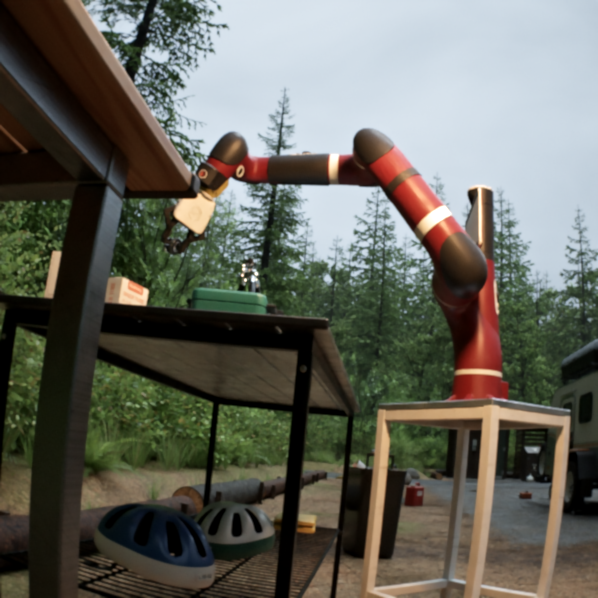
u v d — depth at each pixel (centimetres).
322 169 165.8
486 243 157.1
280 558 76.7
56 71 22.6
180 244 159.1
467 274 136.1
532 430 2120.1
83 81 23.5
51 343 26.9
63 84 23.7
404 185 142.4
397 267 3864.4
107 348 124.5
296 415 81.3
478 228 150.2
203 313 81.2
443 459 2366.5
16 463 284.0
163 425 587.2
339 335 2990.8
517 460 2053.6
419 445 2526.6
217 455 671.1
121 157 29.9
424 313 4159.8
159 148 29.7
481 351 147.8
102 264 28.7
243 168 164.5
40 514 24.9
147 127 27.8
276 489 667.3
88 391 27.8
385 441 155.0
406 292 3890.8
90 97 24.8
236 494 469.8
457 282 137.8
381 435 155.1
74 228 28.2
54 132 23.5
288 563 76.4
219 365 128.4
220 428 720.2
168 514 101.5
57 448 25.6
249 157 165.9
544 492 1050.9
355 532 312.3
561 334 3575.6
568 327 4347.1
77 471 26.6
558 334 3621.7
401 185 142.7
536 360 3398.0
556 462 139.5
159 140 29.3
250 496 523.0
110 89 24.1
